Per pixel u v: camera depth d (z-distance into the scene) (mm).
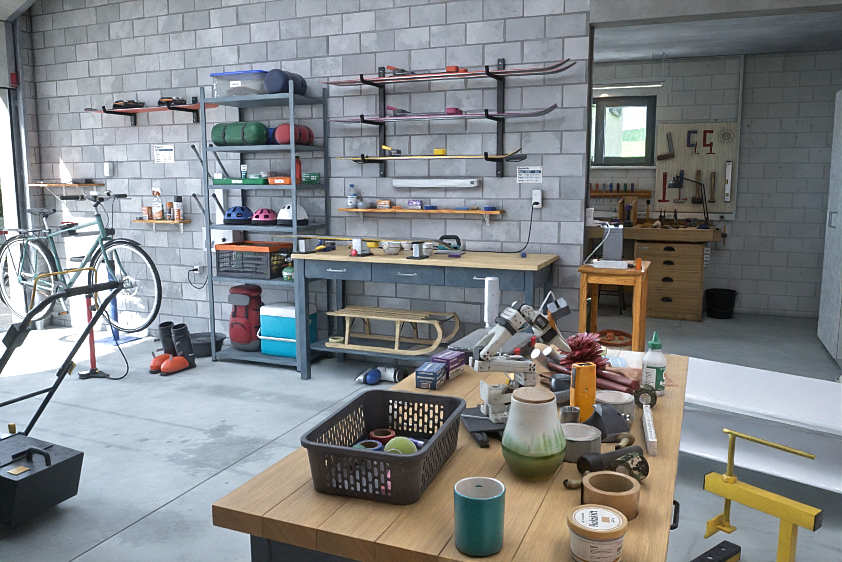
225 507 1180
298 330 4753
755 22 5193
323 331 5209
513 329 1505
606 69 7036
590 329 4719
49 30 5891
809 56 6320
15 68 5811
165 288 5760
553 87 4309
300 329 4580
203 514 2750
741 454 2847
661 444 1458
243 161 5267
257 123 4736
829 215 5077
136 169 5711
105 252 5052
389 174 4824
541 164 4404
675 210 6634
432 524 1122
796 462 2760
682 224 6835
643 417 1582
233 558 2428
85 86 5811
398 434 1507
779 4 3769
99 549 2479
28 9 5941
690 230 6298
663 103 6869
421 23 4586
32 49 5999
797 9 3786
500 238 4574
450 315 4568
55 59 5905
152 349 5443
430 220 4751
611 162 7221
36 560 2400
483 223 4606
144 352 5347
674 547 2493
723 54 6546
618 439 1449
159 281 4944
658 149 6914
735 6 3854
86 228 6025
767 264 6698
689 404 4089
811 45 6059
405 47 4652
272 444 3487
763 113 6535
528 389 1323
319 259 4416
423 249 4348
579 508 1050
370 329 5049
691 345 5545
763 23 5223
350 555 1090
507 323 1504
